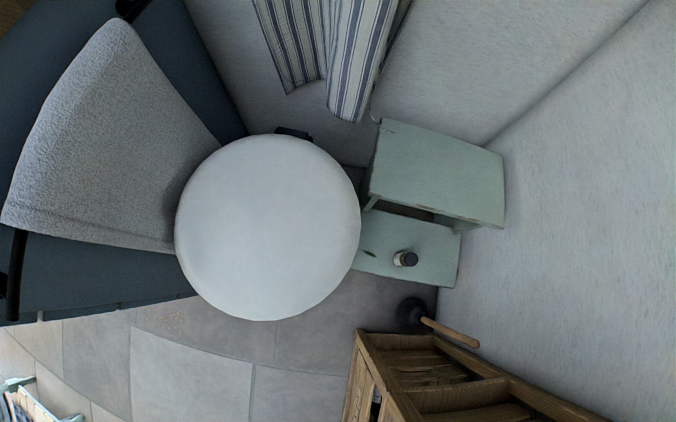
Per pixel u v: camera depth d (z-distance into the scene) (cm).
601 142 25.0
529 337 37.4
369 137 74.6
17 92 9.4
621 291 19.4
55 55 12.1
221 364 77.9
